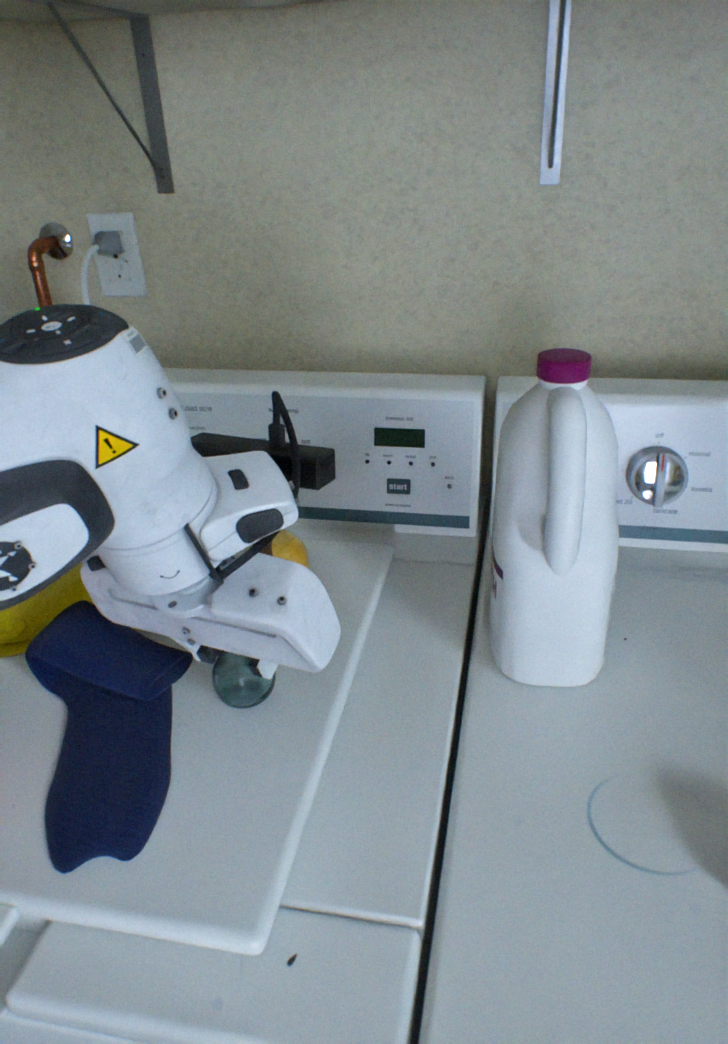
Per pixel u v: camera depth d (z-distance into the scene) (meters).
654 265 0.958
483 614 0.773
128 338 0.408
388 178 0.972
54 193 1.067
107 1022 0.446
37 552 0.404
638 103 0.881
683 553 0.857
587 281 0.982
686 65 0.855
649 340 1.001
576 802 0.564
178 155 1.010
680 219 0.928
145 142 1.010
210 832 0.530
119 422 0.408
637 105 0.882
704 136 0.884
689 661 0.696
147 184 1.035
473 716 0.647
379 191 0.981
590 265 0.973
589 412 0.615
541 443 0.615
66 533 0.409
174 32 0.942
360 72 0.922
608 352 1.019
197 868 0.505
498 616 0.666
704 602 0.775
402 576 0.841
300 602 0.515
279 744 0.600
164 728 0.612
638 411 0.836
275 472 0.525
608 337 1.010
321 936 0.482
